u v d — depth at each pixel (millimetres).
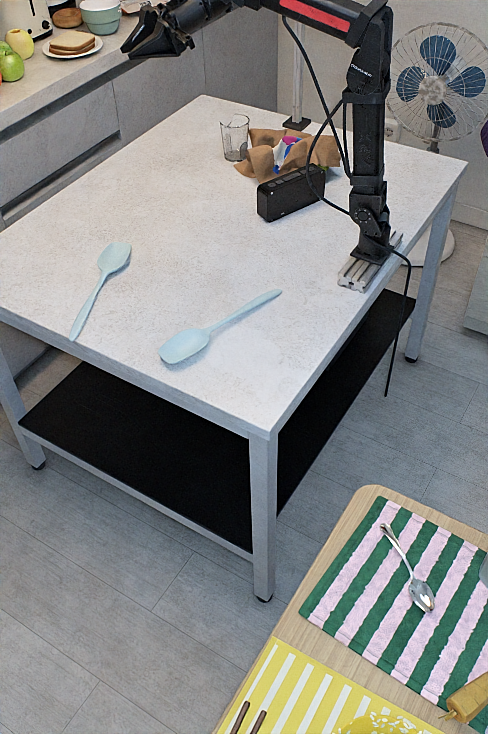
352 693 779
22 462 1936
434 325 2289
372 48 1052
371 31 1034
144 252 1447
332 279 1365
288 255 1425
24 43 1785
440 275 2476
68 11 2007
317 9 1058
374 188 1242
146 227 1512
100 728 1435
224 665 1523
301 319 1284
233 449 1662
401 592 861
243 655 1537
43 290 1367
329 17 1060
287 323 1277
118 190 1625
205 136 1804
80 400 1789
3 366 1620
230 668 1518
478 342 2226
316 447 1659
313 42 2563
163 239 1478
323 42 2541
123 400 1784
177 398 1210
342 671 798
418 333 2070
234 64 2430
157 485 1595
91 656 1544
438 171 1647
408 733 709
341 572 883
